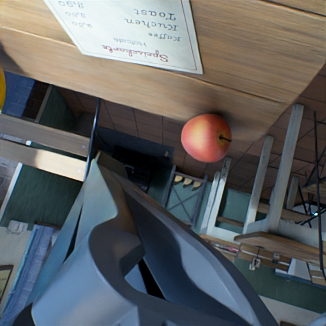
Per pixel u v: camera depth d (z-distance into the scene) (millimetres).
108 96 559
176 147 3539
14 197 2723
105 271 61
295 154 2768
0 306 3035
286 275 3908
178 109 526
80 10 352
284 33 300
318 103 1937
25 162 1013
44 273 99
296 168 3079
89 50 427
